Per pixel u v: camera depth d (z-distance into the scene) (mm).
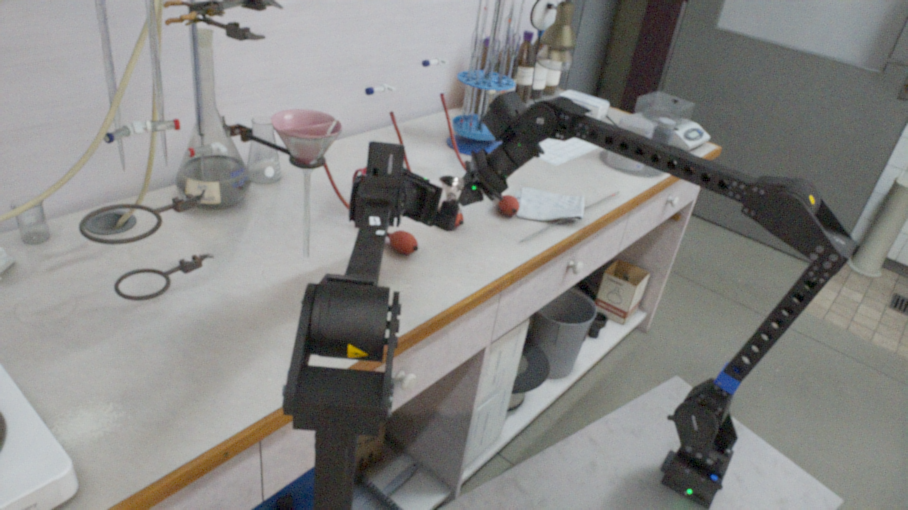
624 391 2275
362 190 909
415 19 1873
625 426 1251
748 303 2879
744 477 1175
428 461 1748
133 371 961
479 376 1493
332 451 518
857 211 3058
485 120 1142
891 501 1984
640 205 1832
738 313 2799
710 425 1050
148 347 1009
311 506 1358
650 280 2492
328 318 543
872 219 3318
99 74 1260
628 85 3580
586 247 1644
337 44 1692
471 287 1268
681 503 1108
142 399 917
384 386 511
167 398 926
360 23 1720
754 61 3118
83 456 822
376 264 675
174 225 1321
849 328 2811
